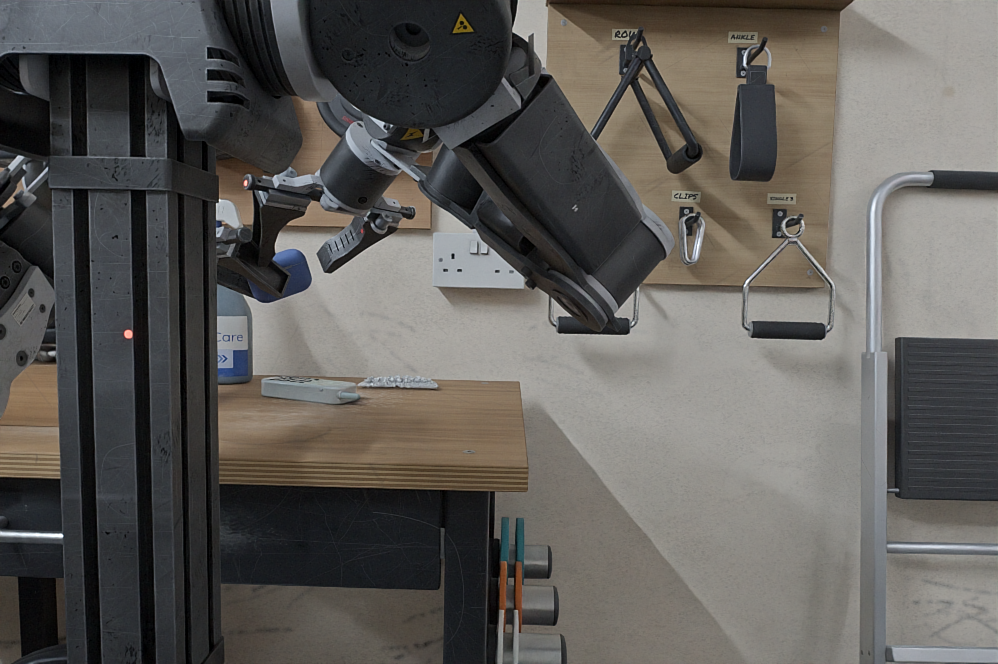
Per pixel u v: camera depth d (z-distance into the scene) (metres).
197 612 0.400
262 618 1.197
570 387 1.158
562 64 1.096
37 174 0.527
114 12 0.322
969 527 1.171
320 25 0.336
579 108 1.102
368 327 1.153
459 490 0.612
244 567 0.645
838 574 1.180
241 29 0.337
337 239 0.694
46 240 0.487
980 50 1.105
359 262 1.144
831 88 1.095
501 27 0.335
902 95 1.112
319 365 1.159
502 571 0.885
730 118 1.101
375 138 0.563
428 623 1.195
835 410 1.156
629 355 1.152
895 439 1.101
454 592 0.645
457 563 0.643
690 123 1.102
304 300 1.150
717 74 1.095
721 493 1.170
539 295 1.145
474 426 0.767
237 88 0.328
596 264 0.459
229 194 1.119
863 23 1.103
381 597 1.192
